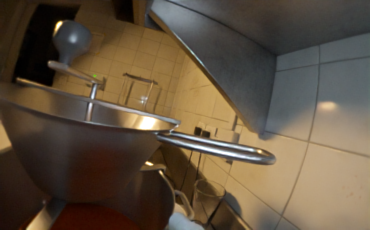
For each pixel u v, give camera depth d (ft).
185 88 3.602
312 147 0.639
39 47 8.038
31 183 0.574
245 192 1.031
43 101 0.559
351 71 0.474
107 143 0.288
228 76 0.897
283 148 0.831
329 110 0.583
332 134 0.542
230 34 0.885
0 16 2.441
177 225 0.387
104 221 0.829
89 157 0.284
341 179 0.434
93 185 0.341
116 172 0.369
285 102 0.899
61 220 0.656
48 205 0.284
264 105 1.006
